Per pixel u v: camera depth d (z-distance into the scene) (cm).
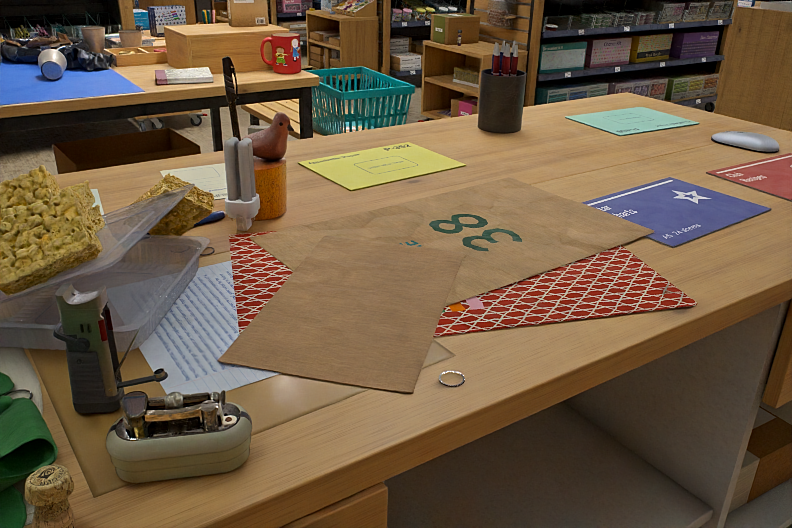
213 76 232.7
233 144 75.0
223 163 100.7
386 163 102.0
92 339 46.8
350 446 46.9
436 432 49.1
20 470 43.1
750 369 81.6
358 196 90.2
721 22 495.3
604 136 119.7
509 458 98.0
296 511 44.3
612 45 456.0
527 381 54.2
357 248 74.6
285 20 705.0
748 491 110.8
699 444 90.1
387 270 70.0
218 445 43.0
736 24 319.8
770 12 306.1
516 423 105.0
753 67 317.6
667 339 62.3
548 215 85.1
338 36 567.1
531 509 89.5
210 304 63.6
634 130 122.6
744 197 93.6
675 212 87.2
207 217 80.4
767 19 307.8
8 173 367.4
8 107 190.1
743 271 72.9
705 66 526.7
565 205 88.1
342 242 75.7
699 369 87.5
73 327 46.3
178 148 293.9
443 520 87.5
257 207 78.7
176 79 219.4
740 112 327.3
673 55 499.4
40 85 212.9
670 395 92.2
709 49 506.5
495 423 52.6
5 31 395.5
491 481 93.9
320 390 52.4
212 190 90.5
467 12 458.5
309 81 236.6
